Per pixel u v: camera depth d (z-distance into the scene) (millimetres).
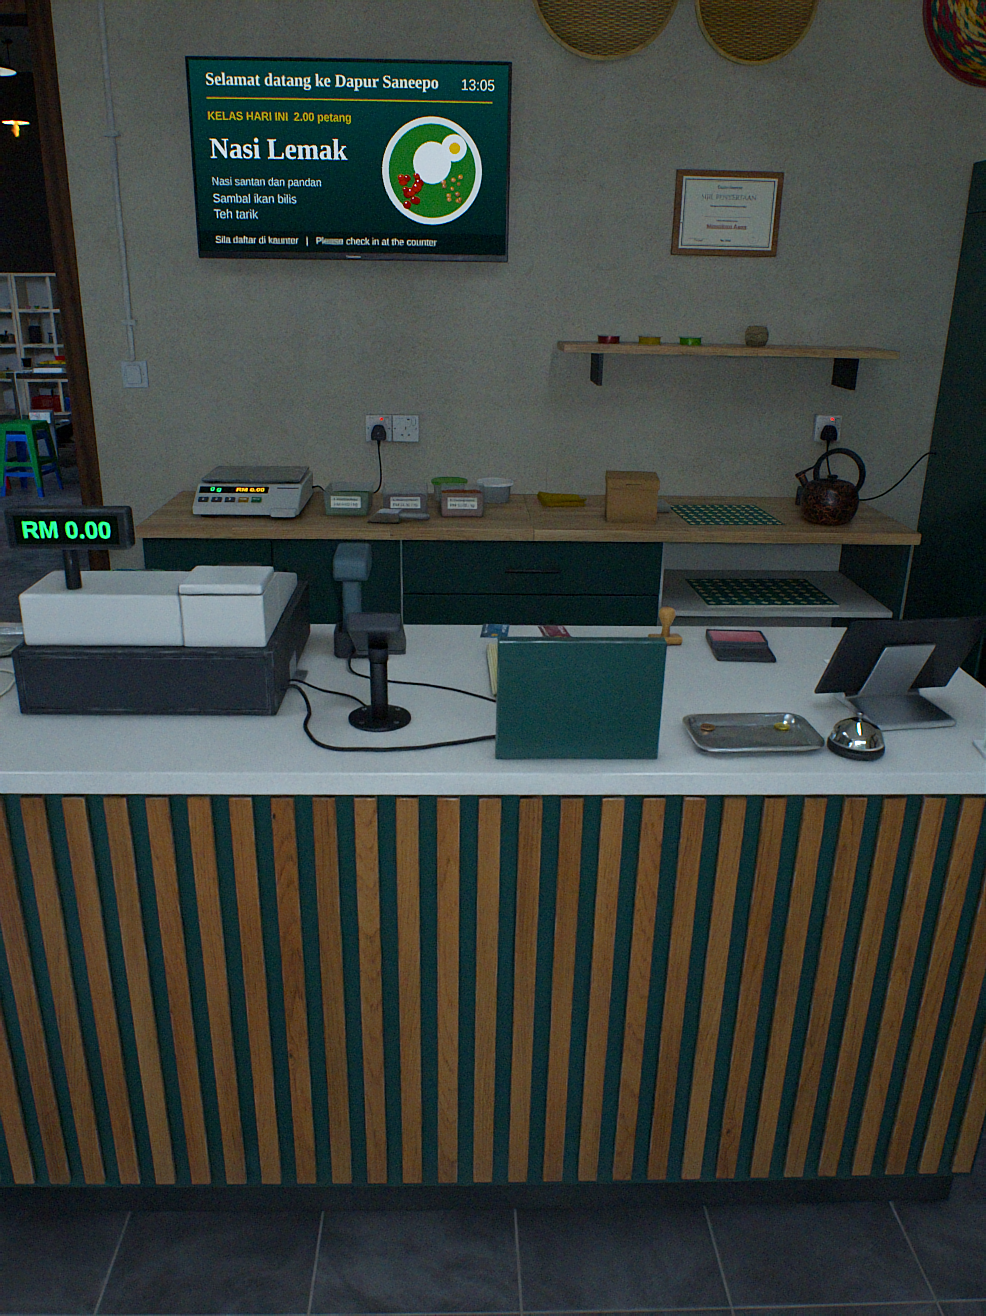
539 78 3039
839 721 1545
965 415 3185
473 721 1622
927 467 3446
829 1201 1829
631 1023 1634
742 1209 1815
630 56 3025
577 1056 1670
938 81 3070
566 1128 1723
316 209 3082
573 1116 1714
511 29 2992
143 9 2944
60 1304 1618
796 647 1979
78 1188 1767
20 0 2914
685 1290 1664
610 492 3051
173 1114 1689
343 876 1537
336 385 3336
